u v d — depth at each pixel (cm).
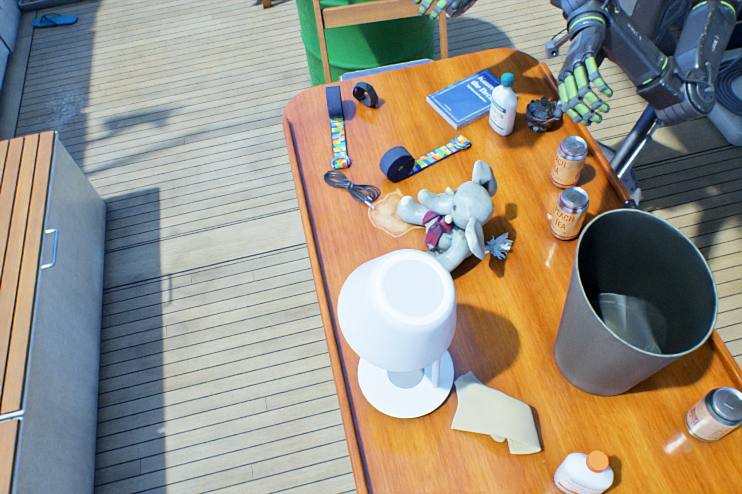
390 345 84.6
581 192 121.4
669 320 100.7
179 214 239.3
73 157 262.9
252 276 219.4
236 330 206.9
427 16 232.7
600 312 109.4
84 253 211.5
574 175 132.6
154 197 245.6
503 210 135.2
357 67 234.8
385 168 137.7
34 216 185.3
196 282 219.7
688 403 107.1
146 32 313.2
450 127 151.7
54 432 164.1
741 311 196.6
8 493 136.8
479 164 116.4
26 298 167.7
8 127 277.5
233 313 210.9
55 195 199.2
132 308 215.3
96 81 292.6
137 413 192.1
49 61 305.0
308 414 187.6
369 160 147.2
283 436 184.2
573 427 106.2
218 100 277.6
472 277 125.7
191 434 186.8
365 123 154.9
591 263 104.6
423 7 103.7
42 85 294.0
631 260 103.4
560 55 277.6
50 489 155.7
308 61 255.6
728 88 250.1
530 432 101.2
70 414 175.2
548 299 121.3
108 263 227.6
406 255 85.8
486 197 115.0
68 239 201.3
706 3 115.6
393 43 228.4
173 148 261.4
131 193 247.8
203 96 280.0
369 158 147.6
